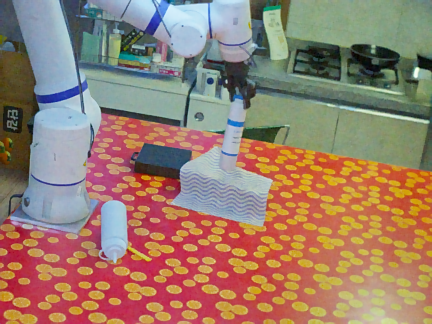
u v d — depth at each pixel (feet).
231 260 7.865
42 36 8.269
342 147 13.866
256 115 14.082
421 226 8.777
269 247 8.145
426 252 8.243
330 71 14.340
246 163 9.979
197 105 14.225
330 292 7.444
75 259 7.670
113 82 14.519
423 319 7.097
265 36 14.977
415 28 14.727
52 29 8.273
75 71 8.493
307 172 9.876
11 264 7.495
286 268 7.794
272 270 7.744
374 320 7.053
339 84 13.778
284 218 8.738
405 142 13.553
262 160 10.099
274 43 14.710
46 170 8.063
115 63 14.643
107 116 11.009
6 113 16.150
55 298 7.057
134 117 16.720
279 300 7.275
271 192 9.297
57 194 8.123
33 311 6.852
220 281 7.507
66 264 7.577
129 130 10.630
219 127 14.248
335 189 9.495
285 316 7.046
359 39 15.067
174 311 7.014
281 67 14.364
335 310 7.173
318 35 15.246
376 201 9.279
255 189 8.722
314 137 13.940
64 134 7.914
